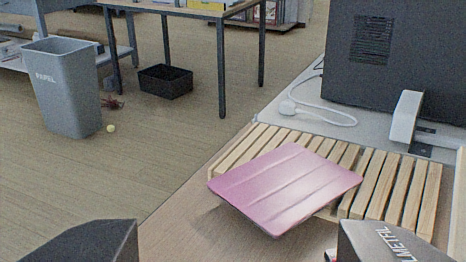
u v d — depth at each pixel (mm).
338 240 101
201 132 2934
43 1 3026
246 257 680
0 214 2163
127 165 2566
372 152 911
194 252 691
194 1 2817
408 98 999
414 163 924
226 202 745
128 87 3685
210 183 777
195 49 4663
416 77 1059
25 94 3564
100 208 2201
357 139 1021
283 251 692
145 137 2877
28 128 3011
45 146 2780
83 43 2802
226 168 849
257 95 3507
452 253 344
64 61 2561
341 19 1085
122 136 2893
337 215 744
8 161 2619
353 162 880
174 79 3719
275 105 1202
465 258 344
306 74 1422
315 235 725
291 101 1144
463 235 366
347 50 1112
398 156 885
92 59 2758
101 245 89
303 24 5414
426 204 743
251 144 941
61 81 2631
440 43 999
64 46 2902
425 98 1071
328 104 1204
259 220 686
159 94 3477
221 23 2767
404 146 990
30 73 2747
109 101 3268
